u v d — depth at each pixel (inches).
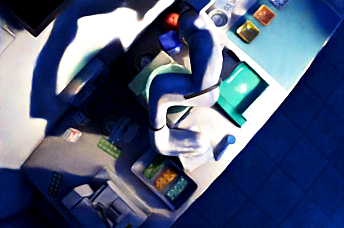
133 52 44.05
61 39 27.39
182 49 44.19
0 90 24.35
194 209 74.09
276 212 73.95
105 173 40.61
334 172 75.81
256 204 74.36
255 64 43.92
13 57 22.81
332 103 79.33
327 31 45.16
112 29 34.87
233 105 42.38
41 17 19.84
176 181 40.66
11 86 25.56
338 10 46.11
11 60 22.84
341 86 80.30
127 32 39.05
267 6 45.69
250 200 74.55
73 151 41.39
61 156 41.24
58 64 30.48
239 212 73.99
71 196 32.13
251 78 43.12
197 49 23.86
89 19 28.91
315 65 81.29
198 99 25.64
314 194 74.75
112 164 41.16
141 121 42.26
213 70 24.04
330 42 82.77
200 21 26.73
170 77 25.68
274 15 44.76
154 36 44.53
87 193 34.82
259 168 76.03
